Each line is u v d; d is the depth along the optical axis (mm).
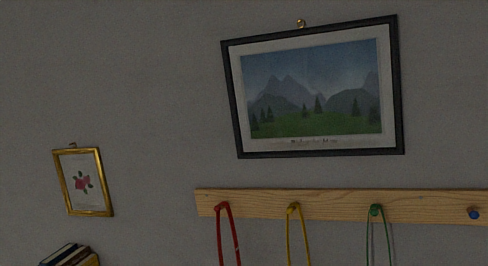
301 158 1049
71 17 1194
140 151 1231
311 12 946
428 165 940
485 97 863
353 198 1006
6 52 1323
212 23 1041
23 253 1563
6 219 1547
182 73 1110
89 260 1376
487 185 906
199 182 1183
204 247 1239
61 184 1369
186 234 1251
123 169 1274
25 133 1389
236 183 1139
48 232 1479
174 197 1230
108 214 1327
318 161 1035
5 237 1578
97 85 1225
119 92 1202
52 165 1382
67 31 1213
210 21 1041
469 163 908
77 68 1235
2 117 1409
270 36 981
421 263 1007
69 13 1193
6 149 1444
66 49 1232
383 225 1017
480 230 936
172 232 1269
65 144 1335
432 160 934
